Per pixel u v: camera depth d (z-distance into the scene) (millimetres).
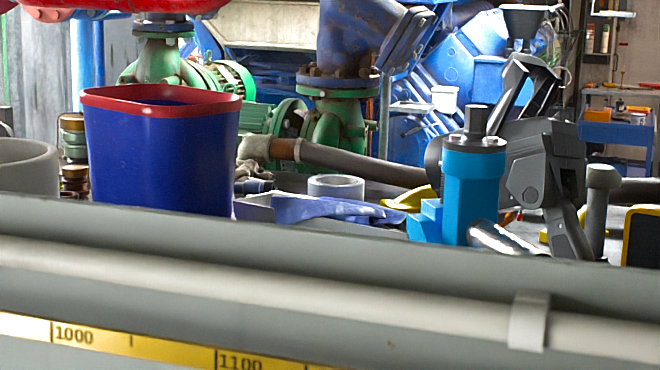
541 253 839
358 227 1458
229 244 443
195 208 1447
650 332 370
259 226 436
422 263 415
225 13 3331
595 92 7410
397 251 417
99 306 475
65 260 449
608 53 7811
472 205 951
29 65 4187
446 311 394
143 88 1621
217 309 453
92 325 459
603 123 5593
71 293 478
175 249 453
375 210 1515
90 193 1856
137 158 1426
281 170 2253
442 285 414
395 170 1904
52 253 452
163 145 1400
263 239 437
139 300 466
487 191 953
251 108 2306
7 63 4094
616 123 5570
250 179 1893
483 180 948
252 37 3317
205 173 1446
